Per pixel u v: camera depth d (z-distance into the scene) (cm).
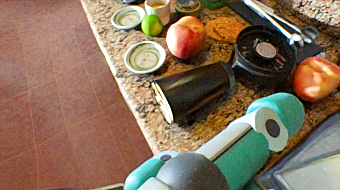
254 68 31.6
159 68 41.9
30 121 136.6
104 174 114.3
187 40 36.3
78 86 151.4
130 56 42.4
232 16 50.0
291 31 44.9
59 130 131.5
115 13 50.1
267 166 29.8
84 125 132.8
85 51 172.4
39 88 153.6
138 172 9.0
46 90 151.8
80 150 123.1
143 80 40.5
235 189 5.7
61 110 140.4
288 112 7.8
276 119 7.6
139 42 46.6
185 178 5.1
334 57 41.0
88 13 55.6
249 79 34.2
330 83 29.3
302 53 40.9
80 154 121.6
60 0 232.5
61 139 127.7
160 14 45.5
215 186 5.2
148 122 35.3
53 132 130.8
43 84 155.6
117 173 114.5
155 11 44.6
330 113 33.7
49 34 193.8
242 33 37.0
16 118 138.8
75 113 138.3
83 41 180.2
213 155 6.0
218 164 5.8
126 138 126.1
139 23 48.2
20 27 203.0
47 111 140.6
